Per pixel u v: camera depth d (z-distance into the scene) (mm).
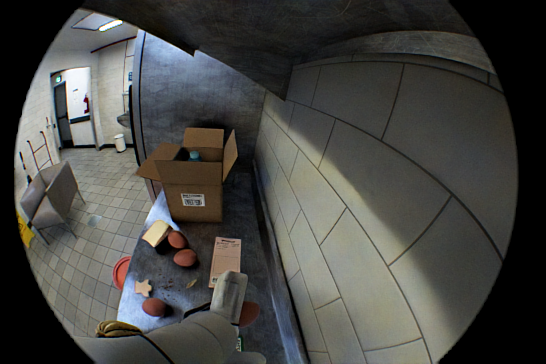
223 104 736
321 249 236
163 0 69
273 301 362
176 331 70
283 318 282
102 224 1057
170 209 494
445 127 62
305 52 282
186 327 83
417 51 63
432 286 53
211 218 564
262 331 276
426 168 85
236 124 812
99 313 348
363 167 167
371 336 85
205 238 511
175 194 464
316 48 235
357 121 175
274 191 521
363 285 133
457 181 54
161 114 680
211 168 420
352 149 187
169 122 718
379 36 97
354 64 164
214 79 651
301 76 343
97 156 2035
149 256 376
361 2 58
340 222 201
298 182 348
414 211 95
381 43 100
